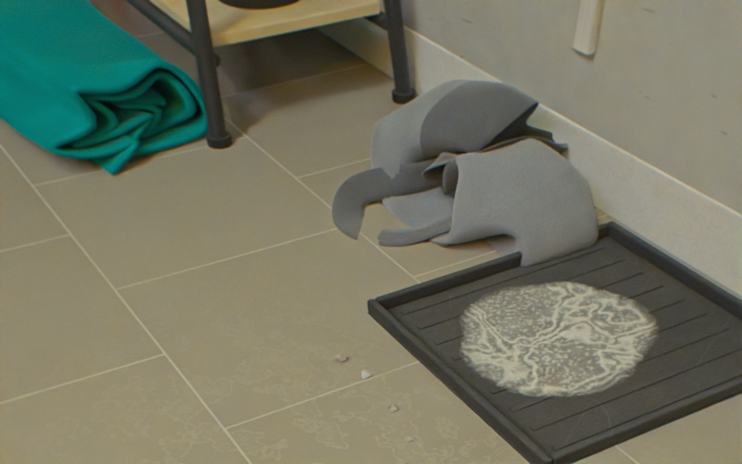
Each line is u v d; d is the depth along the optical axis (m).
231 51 1.410
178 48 1.418
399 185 1.065
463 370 0.858
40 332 0.911
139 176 1.137
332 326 0.916
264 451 0.787
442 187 1.084
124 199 1.098
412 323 0.912
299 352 0.886
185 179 1.132
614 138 0.990
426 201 1.080
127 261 1.003
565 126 1.047
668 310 0.922
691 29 0.827
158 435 0.803
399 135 1.018
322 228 1.050
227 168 1.152
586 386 0.840
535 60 1.038
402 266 0.993
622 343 0.881
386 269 0.989
